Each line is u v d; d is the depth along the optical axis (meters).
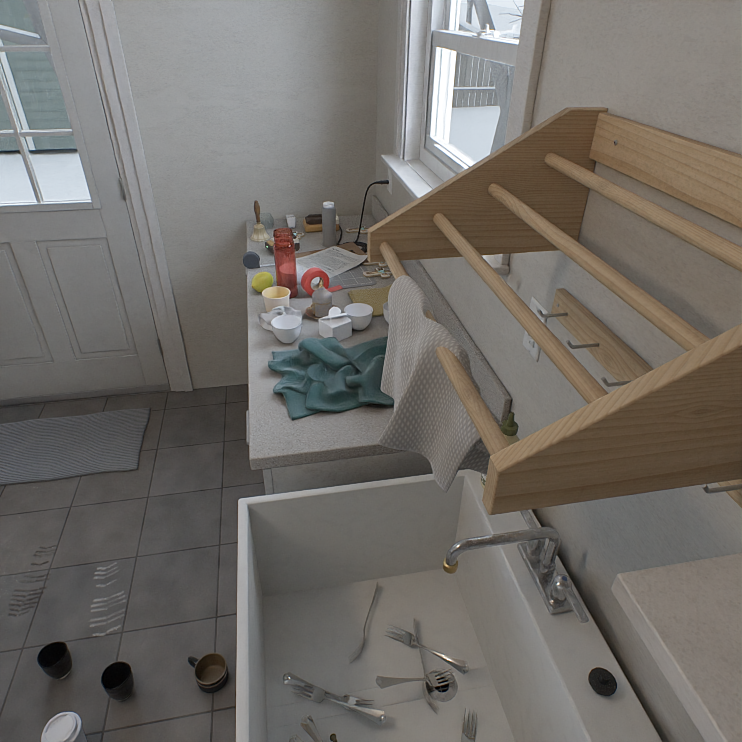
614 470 0.449
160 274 2.571
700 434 0.444
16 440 2.602
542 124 0.821
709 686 0.322
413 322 0.686
